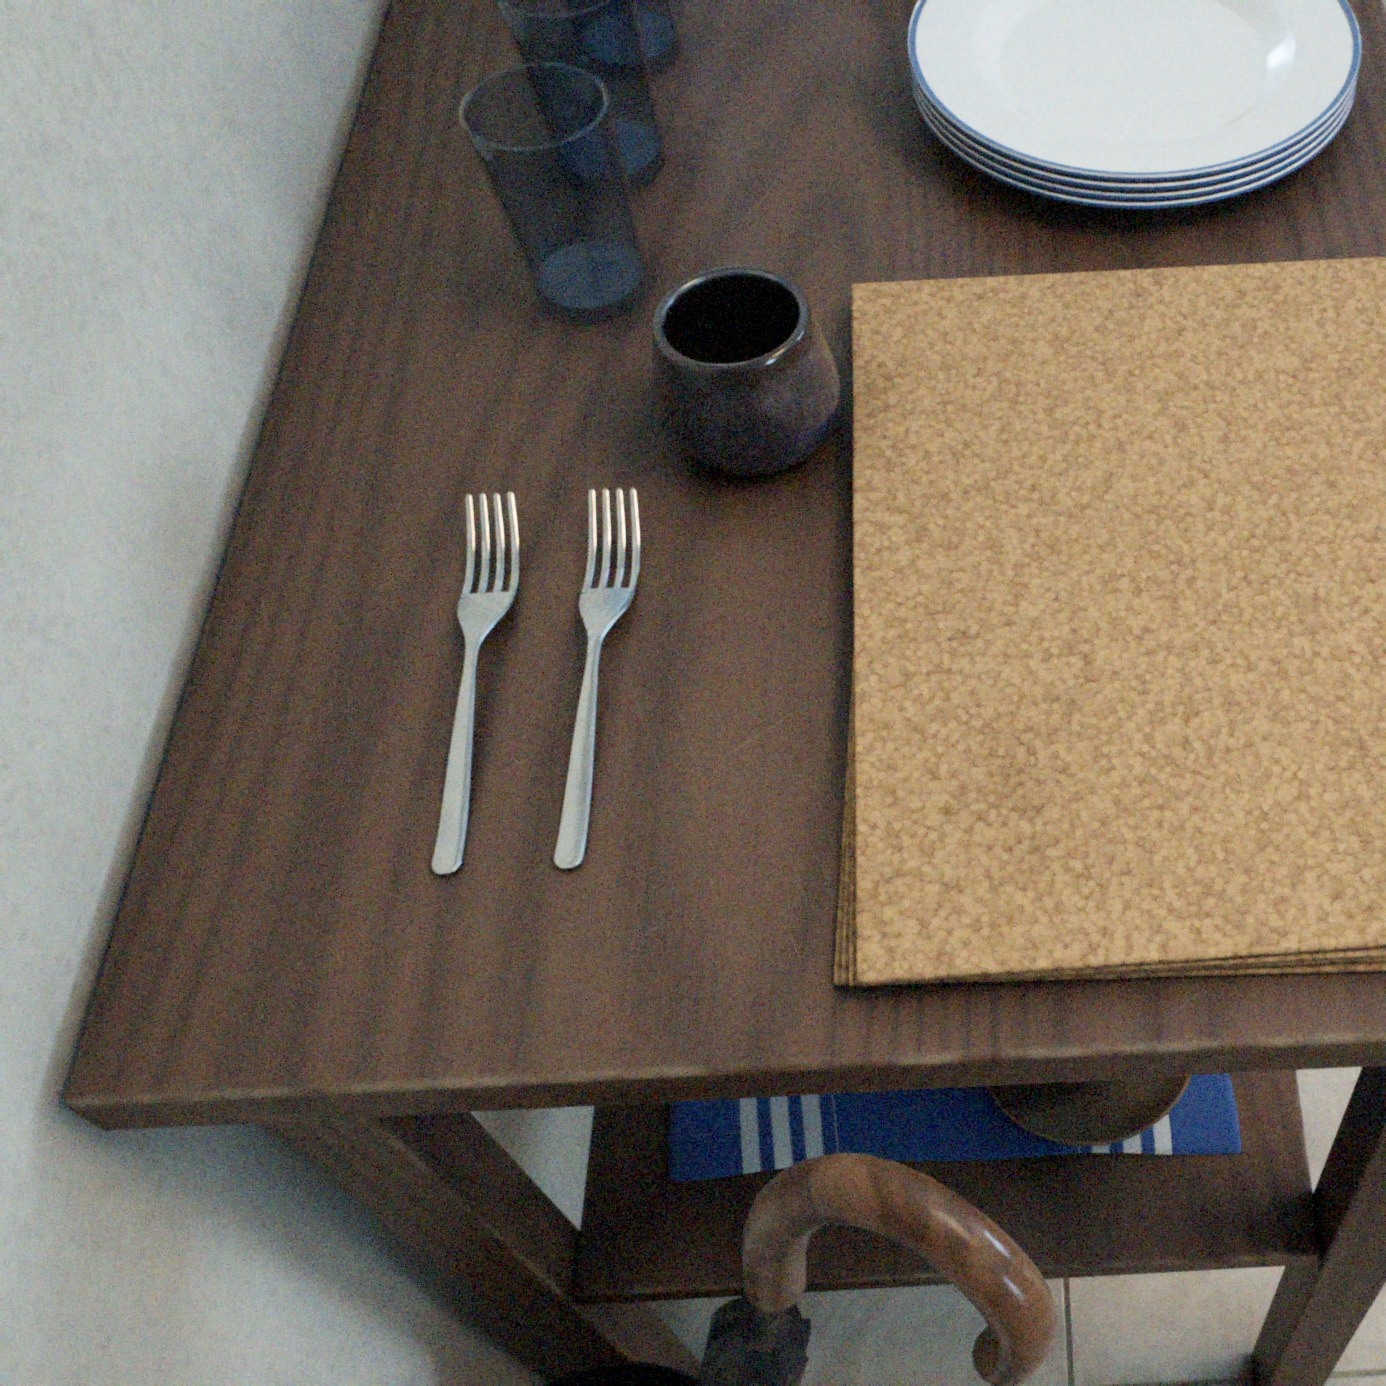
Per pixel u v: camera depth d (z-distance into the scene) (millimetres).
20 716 571
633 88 881
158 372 674
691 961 598
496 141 856
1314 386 738
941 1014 587
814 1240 932
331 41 865
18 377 580
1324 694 645
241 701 660
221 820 630
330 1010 587
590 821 631
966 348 751
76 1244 589
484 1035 582
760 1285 576
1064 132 812
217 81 737
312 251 829
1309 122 811
